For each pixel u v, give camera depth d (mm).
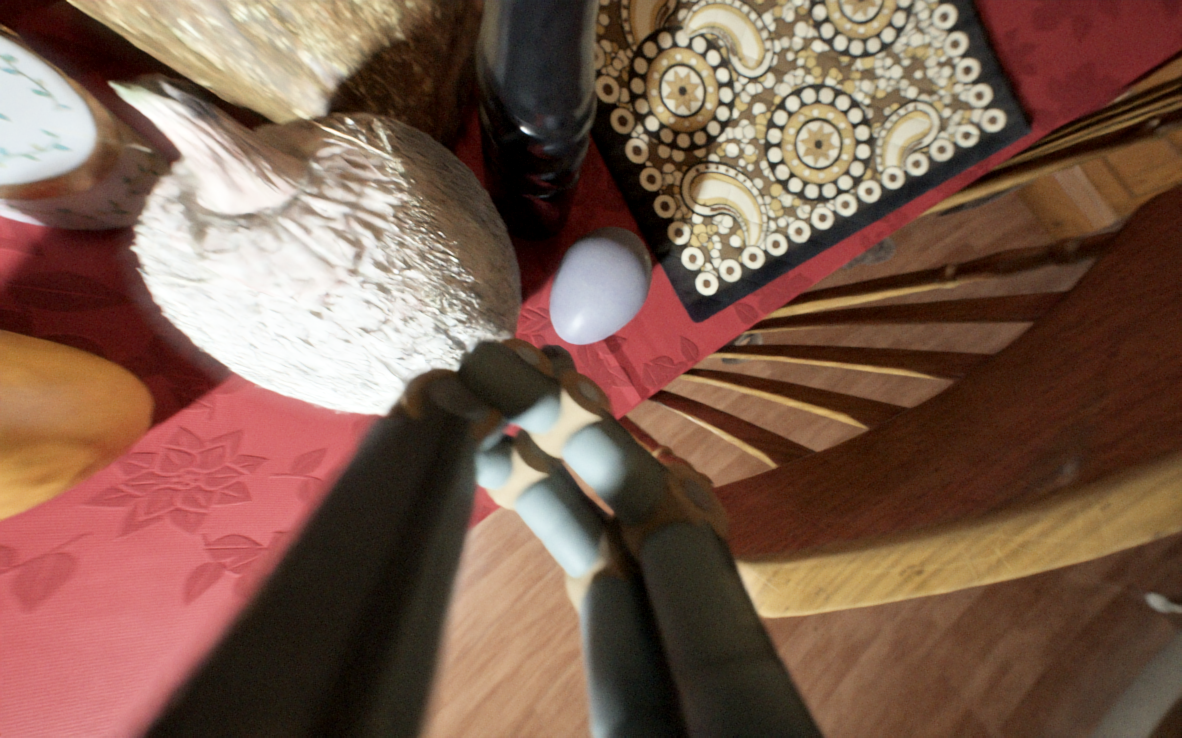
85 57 202
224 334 117
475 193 142
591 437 65
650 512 63
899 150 317
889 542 173
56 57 200
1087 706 1212
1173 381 226
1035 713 1176
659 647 61
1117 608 1282
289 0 160
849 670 1076
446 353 132
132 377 170
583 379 74
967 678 1149
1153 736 1173
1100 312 285
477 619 872
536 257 239
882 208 307
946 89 331
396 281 115
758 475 238
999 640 1189
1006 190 808
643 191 260
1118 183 1333
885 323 385
